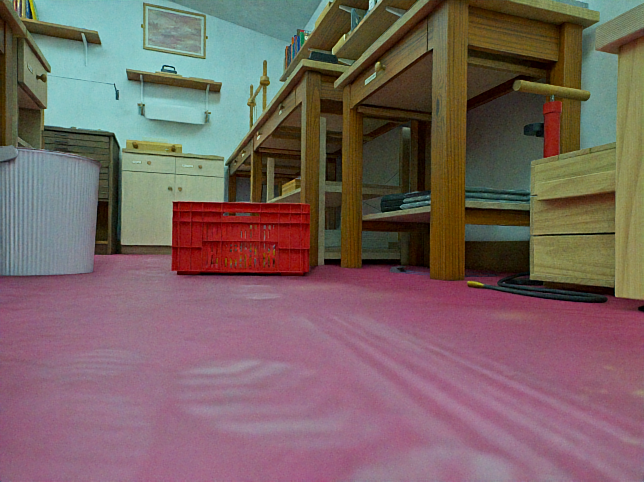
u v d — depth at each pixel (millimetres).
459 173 1213
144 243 3825
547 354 371
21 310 578
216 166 4035
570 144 1348
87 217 1311
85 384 276
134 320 508
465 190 1335
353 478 168
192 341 400
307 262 1304
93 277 1152
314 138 1972
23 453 187
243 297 743
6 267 1182
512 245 1668
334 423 219
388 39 1461
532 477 172
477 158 1890
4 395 257
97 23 4028
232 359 338
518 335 450
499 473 174
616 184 675
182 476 168
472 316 571
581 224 907
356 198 1843
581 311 637
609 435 212
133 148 3885
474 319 547
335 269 1711
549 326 507
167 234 3888
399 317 552
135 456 184
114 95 4067
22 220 1186
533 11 1290
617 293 670
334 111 2190
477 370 318
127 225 3781
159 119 4193
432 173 1252
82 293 779
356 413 232
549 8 1283
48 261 1217
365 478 168
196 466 175
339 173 3377
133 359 336
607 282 854
